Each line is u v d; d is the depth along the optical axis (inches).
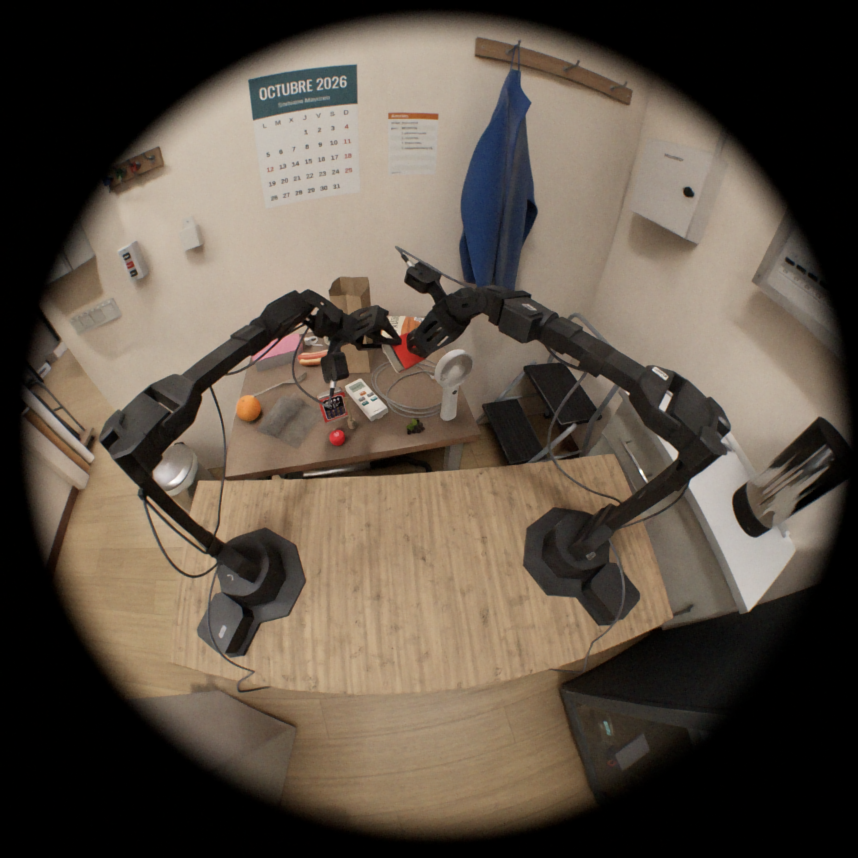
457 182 30.77
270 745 21.66
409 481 27.69
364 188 29.04
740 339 23.81
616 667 31.60
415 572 22.49
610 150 27.71
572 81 19.69
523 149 25.29
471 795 24.04
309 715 31.69
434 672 17.48
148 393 10.74
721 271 23.64
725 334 25.85
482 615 20.41
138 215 20.01
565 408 50.31
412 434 31.53
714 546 19.67
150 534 46.92
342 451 29.83
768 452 21.85
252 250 30.59
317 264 35.24
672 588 25.75
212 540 14.46
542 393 52.34
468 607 20.82
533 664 17.74
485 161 25.72
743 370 24.29
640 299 39.09
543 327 14.24
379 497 26.52
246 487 26.05
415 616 20.24
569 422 48.36
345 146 24.18
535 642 18.88
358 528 24.57
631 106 21.71
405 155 26.75
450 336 20.06
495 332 51.85
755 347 21.94
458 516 25.72
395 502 26.31
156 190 19.08
